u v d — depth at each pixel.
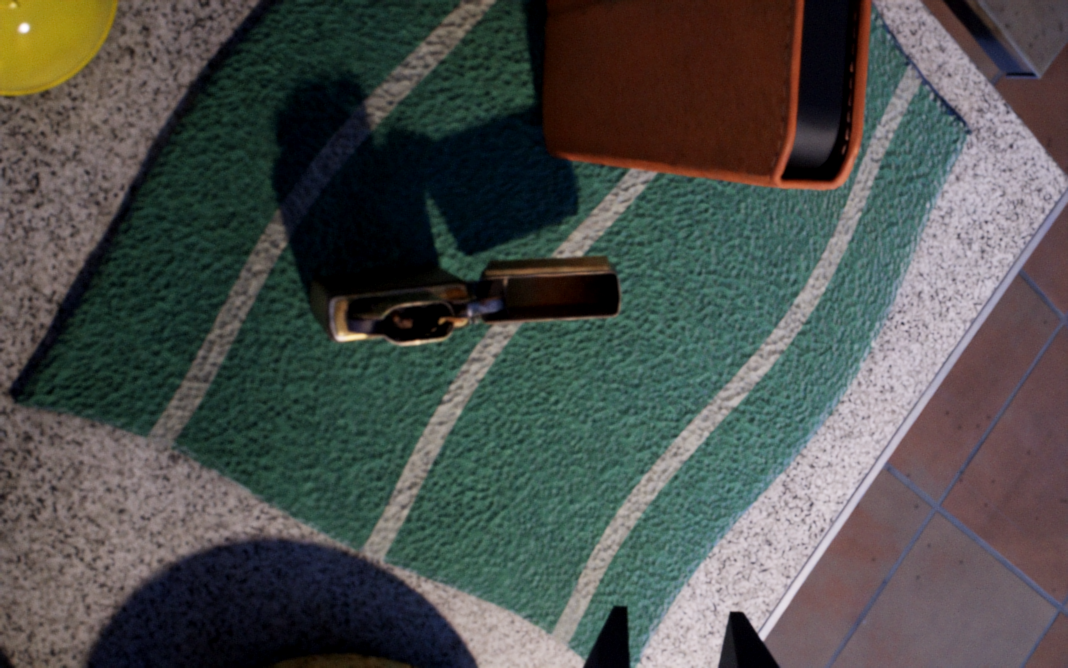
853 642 1.610
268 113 0.272
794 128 0.204
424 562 0.334
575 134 0.295
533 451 0.347
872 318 0.404
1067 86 1.546
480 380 0.331
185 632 0.299
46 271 0.253
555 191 0.327
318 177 0.287
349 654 0.318
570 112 0.297
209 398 0.284
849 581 1.576
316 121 0.281
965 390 1.597
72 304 0.259
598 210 0.337
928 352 0.426
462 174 0.310
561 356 0.343
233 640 0.308
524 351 0.336
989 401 1.627
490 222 0.319
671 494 0.378
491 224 0.319
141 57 0.252
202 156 0.266
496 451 0.340
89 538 0.277
